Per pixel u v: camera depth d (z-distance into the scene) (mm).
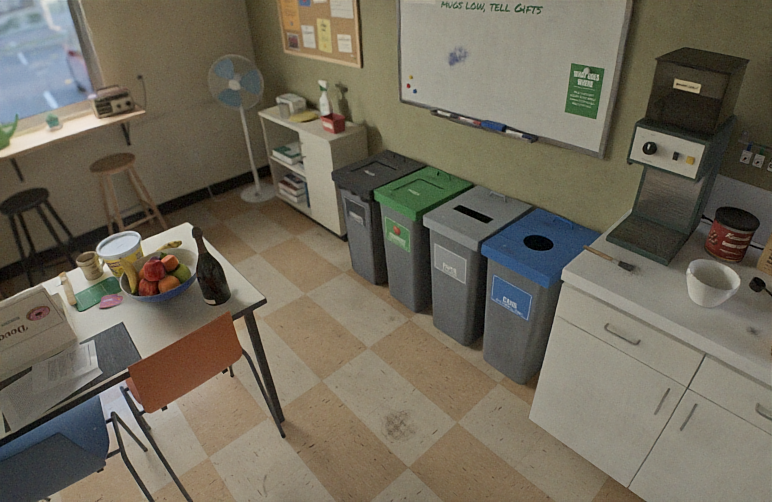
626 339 1261
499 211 2046
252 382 2160
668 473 1346
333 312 2556
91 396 1239
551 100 1813
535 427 1882
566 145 1838
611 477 1663
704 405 1162
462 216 2024
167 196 3590
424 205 2126
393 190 2287
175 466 1790
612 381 1392
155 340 1403
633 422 1386
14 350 1287
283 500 1667
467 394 2048
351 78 2772
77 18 2691
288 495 1683
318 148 2831
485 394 2042
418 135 2522
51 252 3114
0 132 2483
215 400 2076
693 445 1235
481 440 1848
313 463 1796
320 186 3016
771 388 1003
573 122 1779
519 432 1868
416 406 2008
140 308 1537
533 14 1713
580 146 1798
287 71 3318
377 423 1943
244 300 1553
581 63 1651
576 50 1644
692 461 1257
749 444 1088
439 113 2262
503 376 2123
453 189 2251
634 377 1319
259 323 2508
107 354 1353
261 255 3073
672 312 1161
